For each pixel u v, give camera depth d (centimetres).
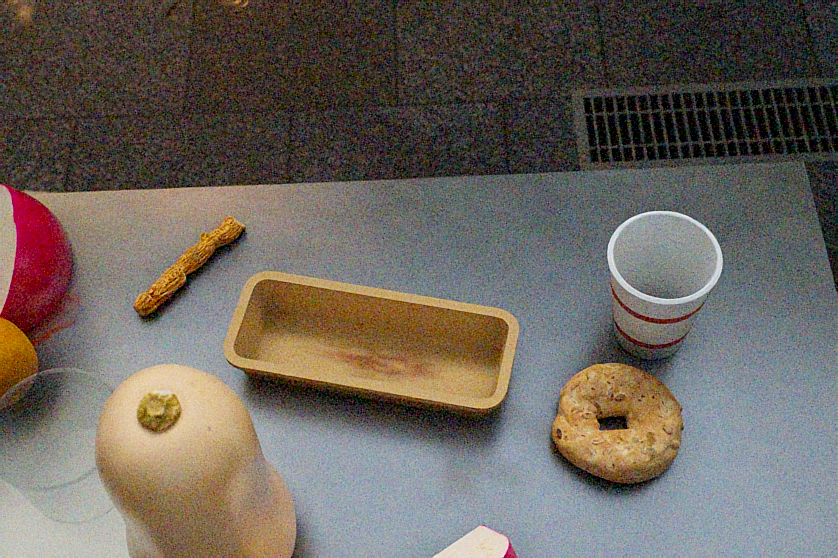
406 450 92.3
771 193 104.4
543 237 102.5
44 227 99.4
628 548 87.8
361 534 88.8
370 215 104.2
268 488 79.1
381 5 255.4
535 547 88.0
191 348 97.6
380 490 90.6
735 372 95.2
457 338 96.4
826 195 226.2
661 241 93.3
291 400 94.8
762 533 88.2
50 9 256.7
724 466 91.0
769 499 89.5
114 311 99.6
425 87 243.0
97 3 257.4
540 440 92.5
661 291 97.4
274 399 94.9
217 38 251.4
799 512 88.9
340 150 234.9
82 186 231.6
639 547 87.8
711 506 89.3
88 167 234.0
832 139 253.8
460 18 252.9
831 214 223.9
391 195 105.3
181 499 70.5
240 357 92.4
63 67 247.9
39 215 99.7
